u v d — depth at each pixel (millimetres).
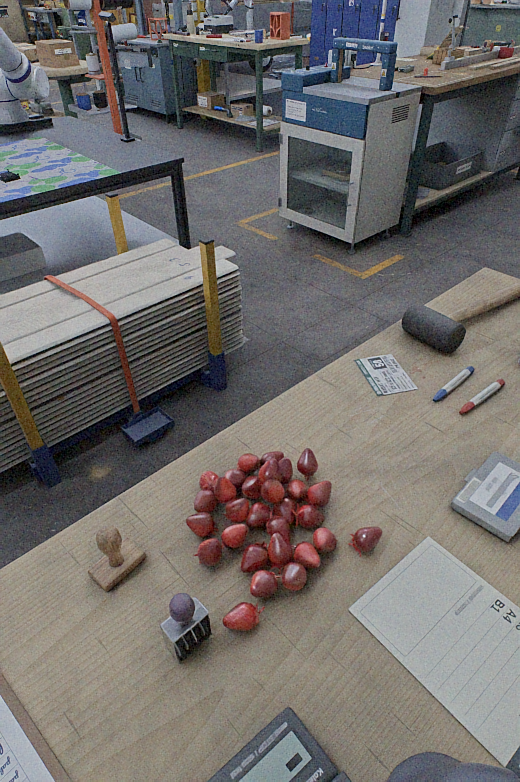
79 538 640
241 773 424
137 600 576
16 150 2691
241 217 3818
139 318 1872
